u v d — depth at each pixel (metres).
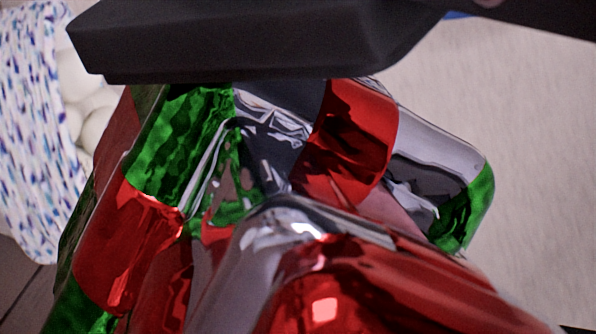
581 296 2.039
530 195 2.035
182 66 0.092
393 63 0.080
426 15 0.081
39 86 0.606
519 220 2.036
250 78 0.089
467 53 2.028
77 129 0.644
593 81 2.026
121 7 0.102
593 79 2.026
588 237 2.036
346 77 0.082
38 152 0.600
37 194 0.604
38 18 0.637
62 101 0.610
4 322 0.654
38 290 0.745
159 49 0.093
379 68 0.080
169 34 0.091
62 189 0.607
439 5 0.074
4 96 0.606
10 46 0.623
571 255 2.037
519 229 2.037
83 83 0.629
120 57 0.098
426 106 2.032
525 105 2.029
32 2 0.668
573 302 2.040
